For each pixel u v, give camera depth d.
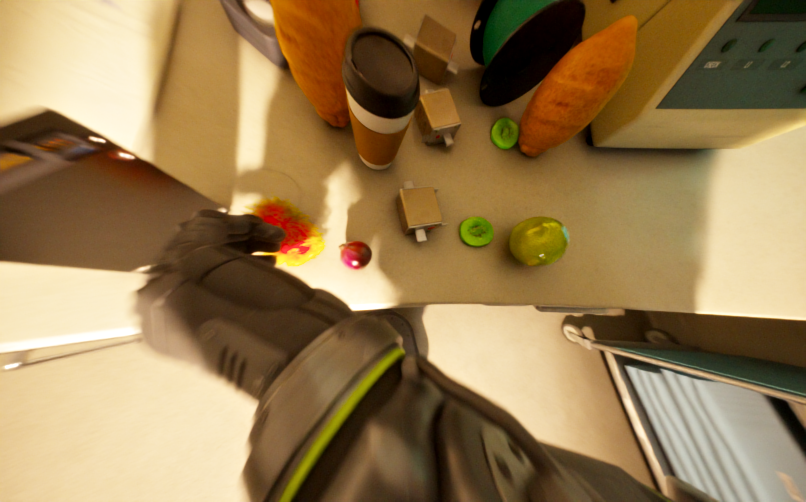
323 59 0.209
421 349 1.094
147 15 0.257
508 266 0.290
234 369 0.103
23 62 0.226
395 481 0.065
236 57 0.271
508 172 0.331
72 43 0.236
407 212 0.243
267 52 0.269
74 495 0.820
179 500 0.846
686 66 0.295
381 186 0.276
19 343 0.188
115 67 0.238
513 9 0.282
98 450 0.840
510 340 1.219
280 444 0.076
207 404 0.895
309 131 0.271
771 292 0.362
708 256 0.361
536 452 0.076
